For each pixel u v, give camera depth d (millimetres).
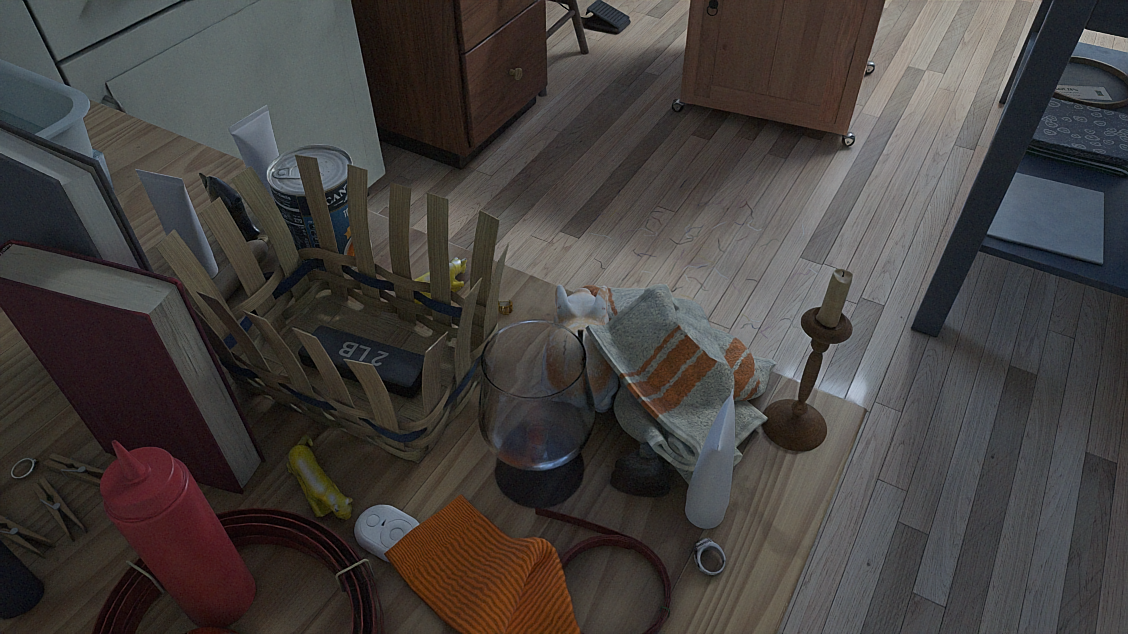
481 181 2275
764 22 2214
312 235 851
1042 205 1795
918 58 2745
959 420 1695
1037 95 1419
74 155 562
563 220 2154
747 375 753
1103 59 2257
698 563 648
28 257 588
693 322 768
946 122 2474
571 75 2675
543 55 2385
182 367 592
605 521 683
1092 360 1809
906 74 2672
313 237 853
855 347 1838
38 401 774
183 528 532
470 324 689
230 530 655
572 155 2360
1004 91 2517
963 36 2851
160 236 942
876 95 2582
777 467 720
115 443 490
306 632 619
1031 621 1398
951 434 1671
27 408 768
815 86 2283
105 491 507
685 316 783
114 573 652
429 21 2003
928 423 1690
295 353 813
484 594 615
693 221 2150
